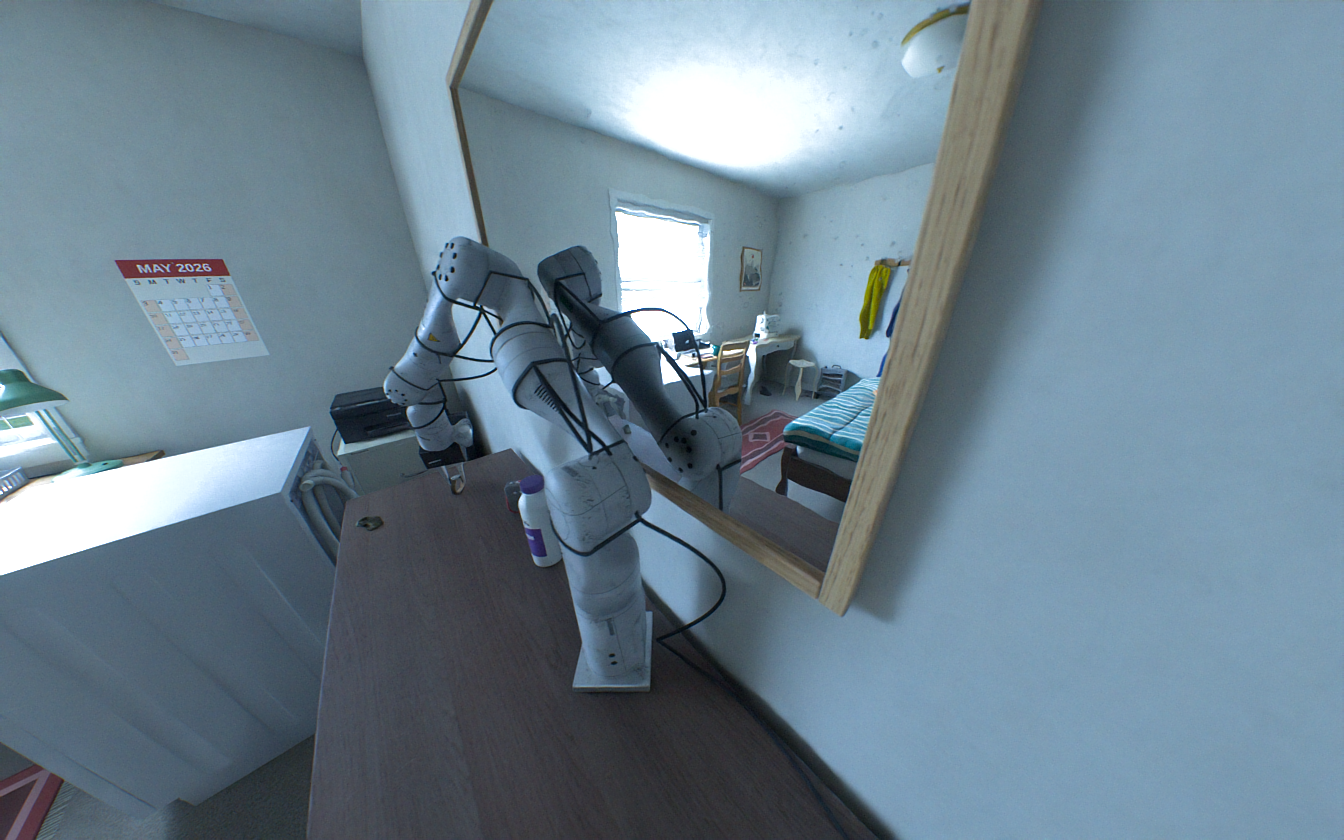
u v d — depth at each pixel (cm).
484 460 100.4
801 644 32.1
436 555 63.6
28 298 97.9
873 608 24.8
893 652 24.5
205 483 79.6
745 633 39.0
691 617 48.6
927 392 18.2
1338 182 8.1
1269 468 10.4
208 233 122.6
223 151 119.0
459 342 58.0
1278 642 11.0
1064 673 16.7
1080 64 11.2
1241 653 11.8
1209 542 11.9
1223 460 11.2
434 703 39.8
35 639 54.5
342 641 47.1
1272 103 8.5
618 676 41.1
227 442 142.8
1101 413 13.4
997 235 14.3
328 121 135.8
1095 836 17.2
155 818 74.8
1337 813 10.3
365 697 40.2
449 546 65.9
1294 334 9.4
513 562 61.8
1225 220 9.9
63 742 59.2
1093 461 14.0
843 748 31.7
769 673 37.6
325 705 39.2
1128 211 11.4
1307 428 9.6
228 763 81.3
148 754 69.4
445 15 54.3
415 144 100.4
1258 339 10.0
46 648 55.7
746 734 36.7
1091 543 14.7
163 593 66.1
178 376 127.5
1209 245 10.3
